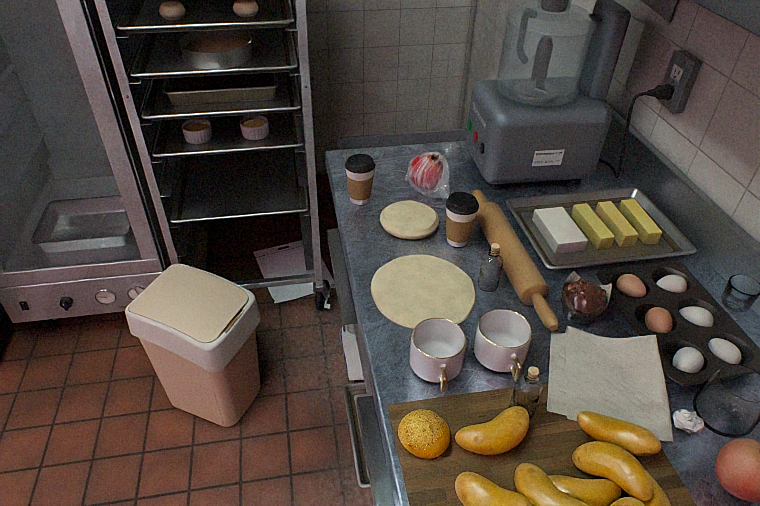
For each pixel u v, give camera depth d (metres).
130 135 1.717
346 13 2.290
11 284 1.902
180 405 1.876
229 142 1.799
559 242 1.142
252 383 1.876
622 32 1.170
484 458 0.811
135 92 1.829
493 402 0.884
